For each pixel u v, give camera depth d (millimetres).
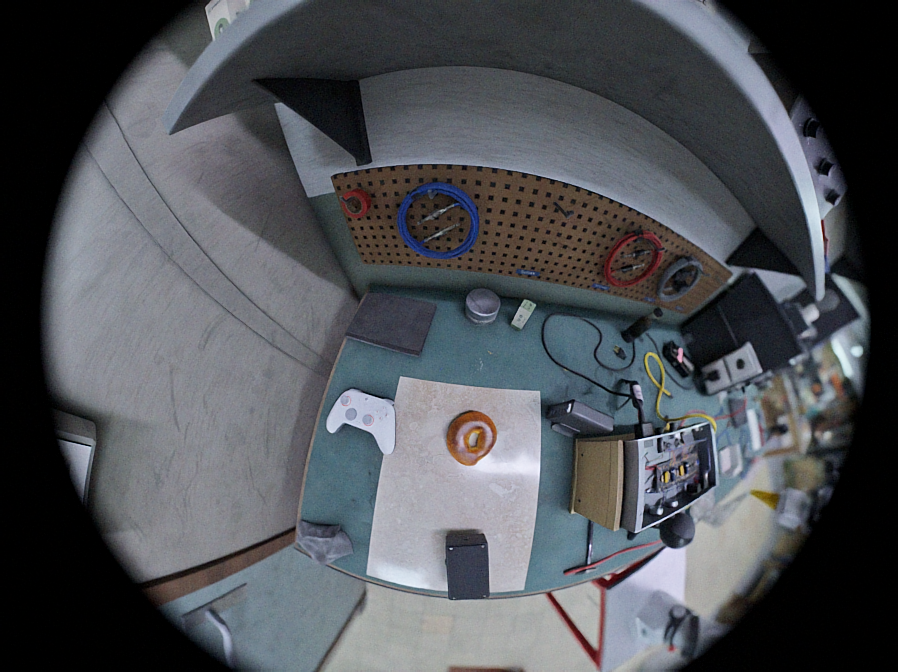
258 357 245
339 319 522
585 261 359
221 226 138
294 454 307
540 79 120
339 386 370
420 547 199
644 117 102
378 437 288
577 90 117
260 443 219
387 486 265
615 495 156
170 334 81
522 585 140
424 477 281
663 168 153
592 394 368
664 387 357
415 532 217
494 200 289
